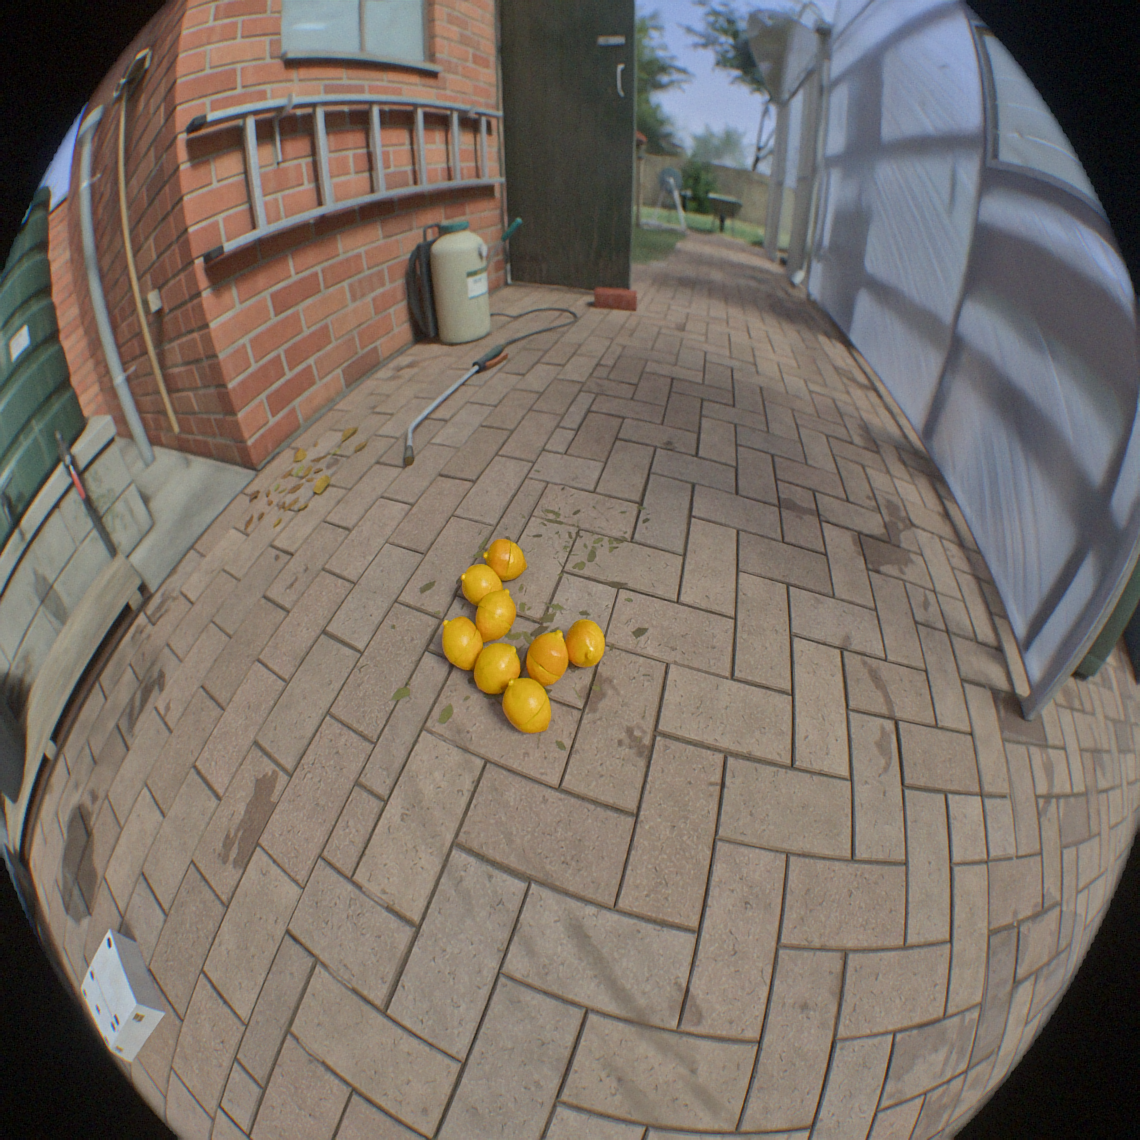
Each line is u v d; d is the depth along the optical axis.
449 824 0.471
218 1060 0.182
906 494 0.928
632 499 0.885
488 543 0.804
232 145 0.564
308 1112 0.188
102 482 0.668
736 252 4.202
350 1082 0.237
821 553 0.778
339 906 0.383
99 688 0.510
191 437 1.115
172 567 0.782
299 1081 0.215
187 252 0.605
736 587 0.727
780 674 0.599
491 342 1.582
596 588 0.727
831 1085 0.208
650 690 0.596
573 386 1.268
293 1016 0.276
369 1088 0.238
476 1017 0.318
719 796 0.490
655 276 2.561
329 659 0.627
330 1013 0.291
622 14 1.073
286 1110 0.177
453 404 1.207
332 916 0.373
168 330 0.805
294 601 0.710
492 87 1.528
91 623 0.558
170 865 0.347
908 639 0.618
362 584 0.736
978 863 0.328
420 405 1.220
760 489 0.912
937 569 0.734
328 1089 0.221
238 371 0.880
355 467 1.007
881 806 0.436
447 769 0.519
